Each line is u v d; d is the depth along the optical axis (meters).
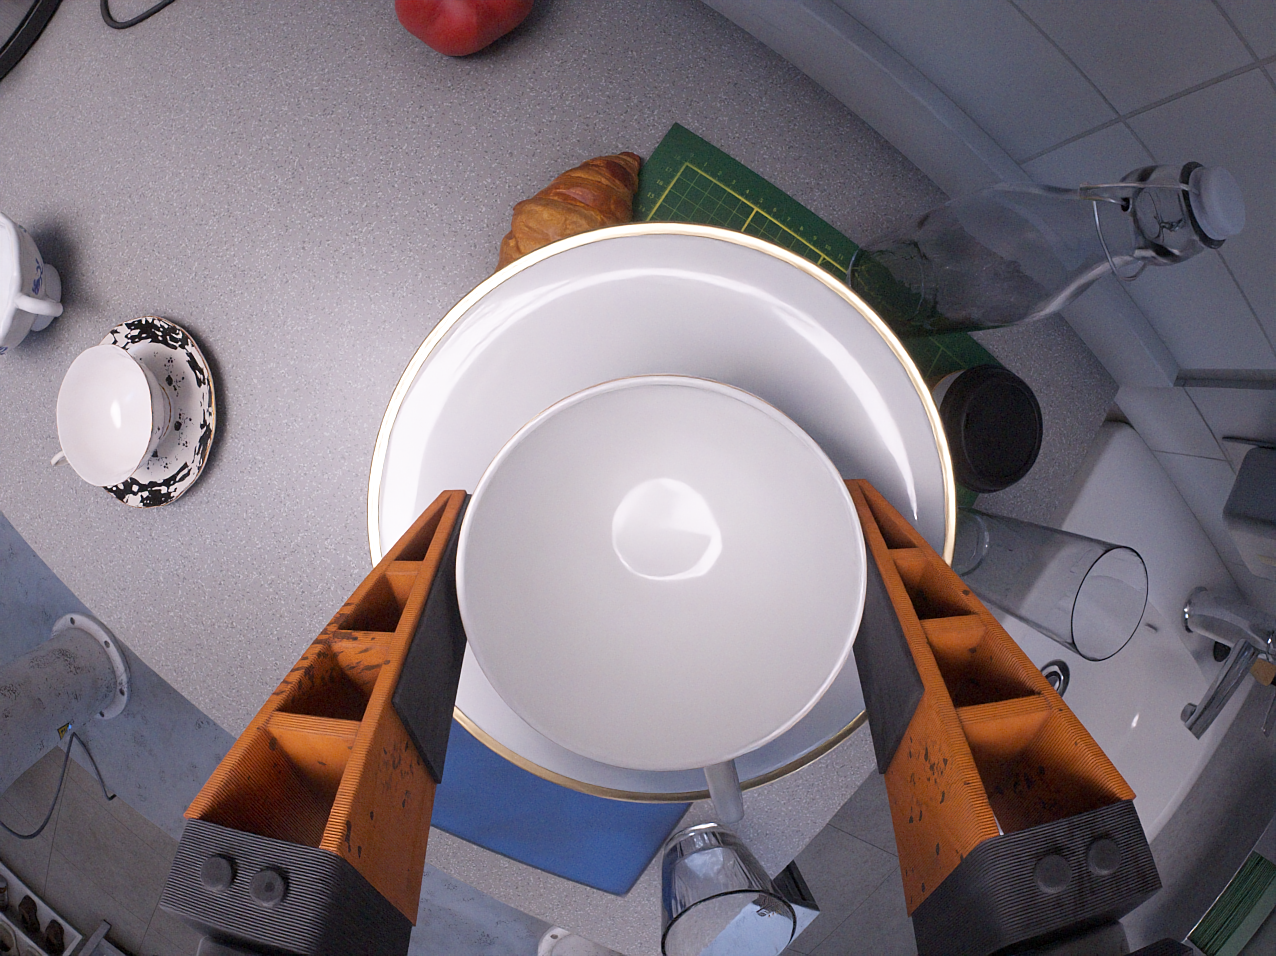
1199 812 0.587
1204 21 0.155
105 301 0.347
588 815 0.419
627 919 0.433
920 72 0.332
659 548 0.145
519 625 0.117
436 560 0.097
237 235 0.356
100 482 0.306
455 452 0.141
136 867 1.279
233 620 0.380
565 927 0.429
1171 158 0.238
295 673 0.077
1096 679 0.680
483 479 0.096
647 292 0.136
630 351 0.142
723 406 0.113
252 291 0.361
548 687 0.111
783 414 0.094
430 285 0.374
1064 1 0.208
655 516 0.144
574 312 0.137
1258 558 0.335
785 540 0.130
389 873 0.066
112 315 0.349
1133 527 0.506
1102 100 0.246
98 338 0.349
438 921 0.619
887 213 0.399
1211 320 0.308
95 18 0.313
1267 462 0.326
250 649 0.383
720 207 0.385
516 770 0.410
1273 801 0.483
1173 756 0.602
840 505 0.098
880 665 0.088
